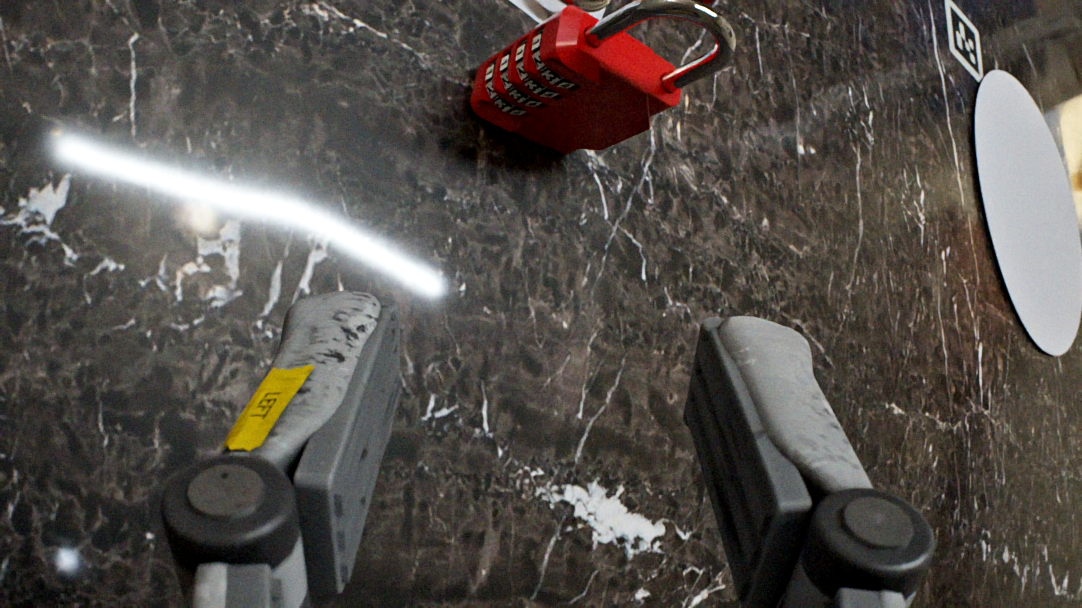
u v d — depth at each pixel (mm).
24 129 173
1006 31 560
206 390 193
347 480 77
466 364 237
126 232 186
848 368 348
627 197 284
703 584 278
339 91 226
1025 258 490
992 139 487
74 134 181
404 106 238
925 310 398
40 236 173
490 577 230
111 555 172
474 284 243
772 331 101
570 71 223
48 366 171
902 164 407
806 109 360
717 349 99
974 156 467
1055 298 518
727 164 319
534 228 259
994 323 450
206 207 199
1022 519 447
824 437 84
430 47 246
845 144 375
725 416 91
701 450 100
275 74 215
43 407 168
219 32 207
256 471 72
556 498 248
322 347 91
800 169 349
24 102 174
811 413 87
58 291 174
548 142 262
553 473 249
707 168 312
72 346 175
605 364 267
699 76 223
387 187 231
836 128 373
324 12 226
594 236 273
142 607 174
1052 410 496
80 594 166
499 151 255
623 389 270
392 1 240
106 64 187
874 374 360
